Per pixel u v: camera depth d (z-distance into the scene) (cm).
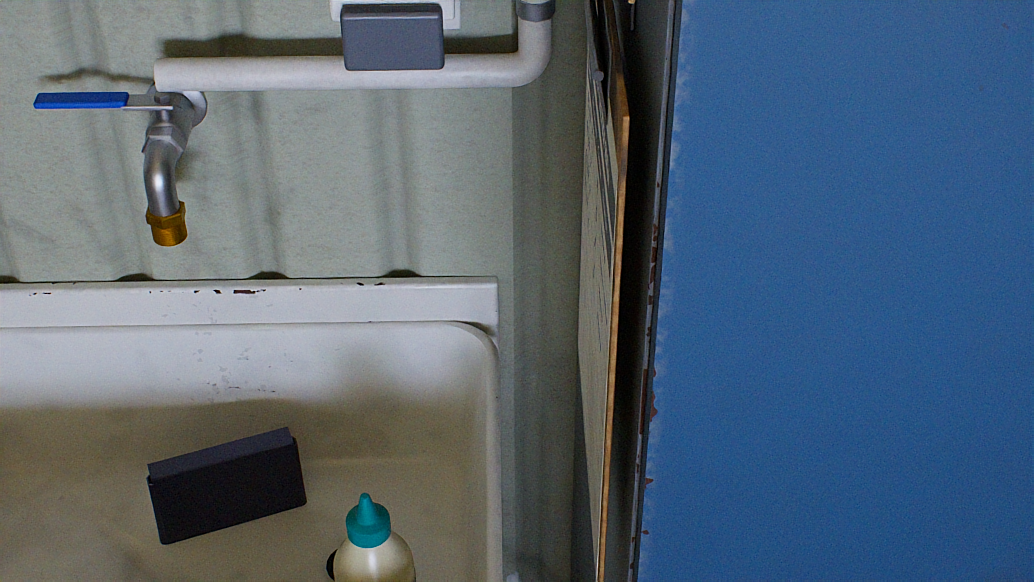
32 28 110.6
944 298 66.2
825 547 77.3
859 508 75.3
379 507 110.1
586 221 90.1
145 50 112.0
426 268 126.3
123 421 132.9
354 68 101.9
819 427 71.4
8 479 134.3
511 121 116.6
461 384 130.3
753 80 58.5
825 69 58.3
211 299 126.4
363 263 125.8
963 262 64.8
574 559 143.5
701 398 70.0
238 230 123.4
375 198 121.6
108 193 121.8
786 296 65.9
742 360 68.4
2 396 131.1
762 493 74.4
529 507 148.3
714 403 70.2
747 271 64.9
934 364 68.8
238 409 132.4
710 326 67.0
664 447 72.2
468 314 127.9
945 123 60.0
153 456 135.2
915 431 71.7
